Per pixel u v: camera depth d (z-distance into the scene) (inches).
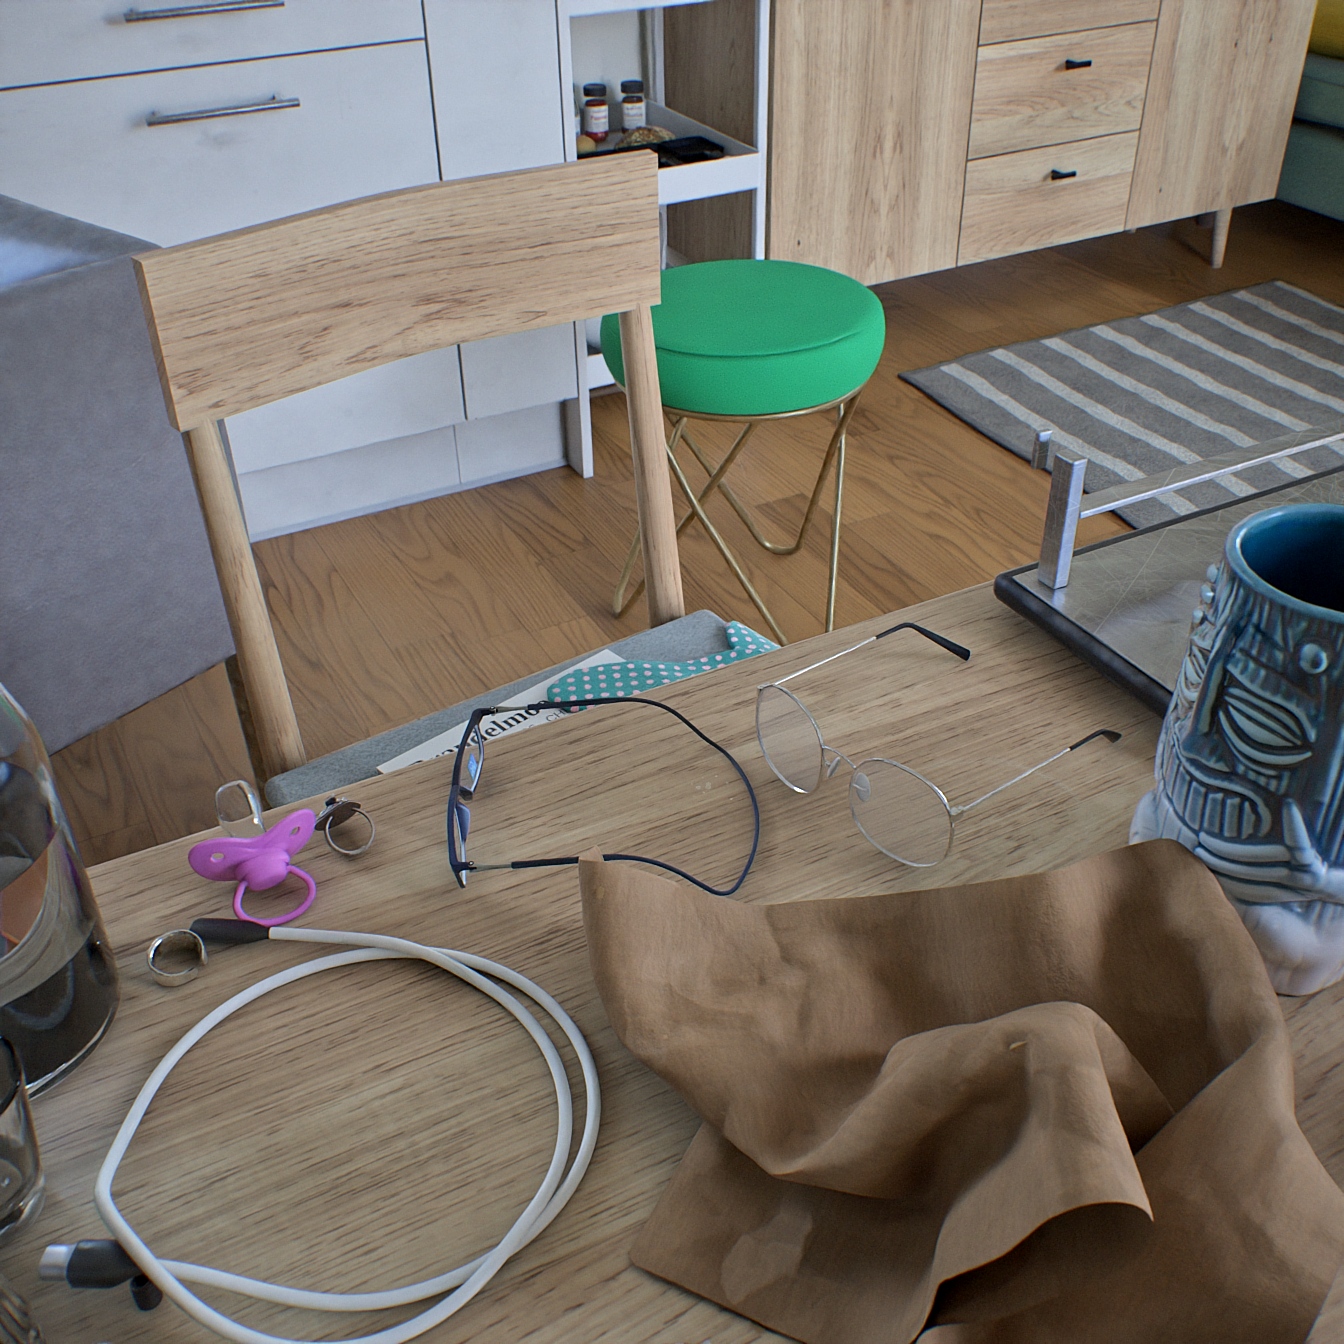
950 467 100.45
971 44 104.91
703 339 70.69
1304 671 18.83
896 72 103.14
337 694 79.46
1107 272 131.19
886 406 108.66
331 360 42.40
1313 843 20.09
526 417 98.27
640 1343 17.47
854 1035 20.61
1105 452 101.31
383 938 22.53
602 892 20.65
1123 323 120.46
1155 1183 17.05
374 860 24.54
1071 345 116.85
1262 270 131.08
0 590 51.67
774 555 91.02
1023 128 110.84
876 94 103.27
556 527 94.30
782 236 105.51
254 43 76.31
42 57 72.08
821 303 73.92
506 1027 21.52
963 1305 16.64
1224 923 19.62
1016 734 27.14
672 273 78.44
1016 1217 15.36
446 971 22.45
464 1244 18.59
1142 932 20.92
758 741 27.07
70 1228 18.86
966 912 20.87
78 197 76.03
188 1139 19.96
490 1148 19.78
